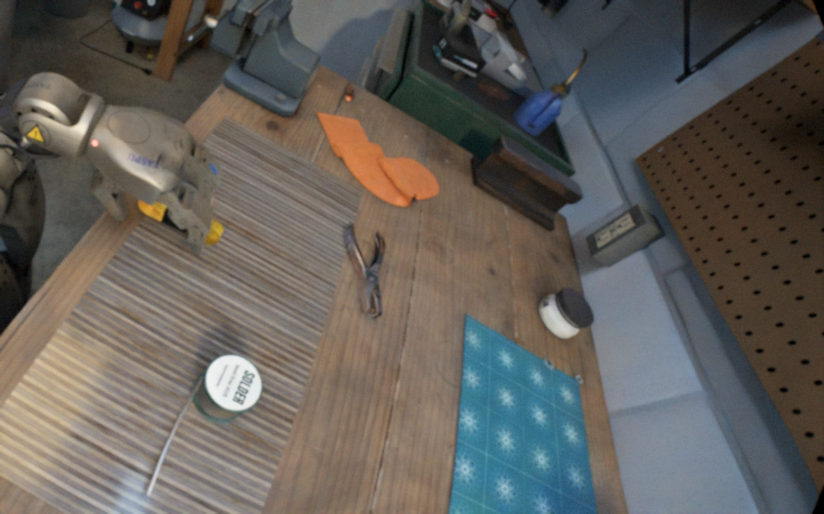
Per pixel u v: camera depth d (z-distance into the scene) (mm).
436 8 1211
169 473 339
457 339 522
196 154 408
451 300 559
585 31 1077
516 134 831
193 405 378
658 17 827
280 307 465
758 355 405
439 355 498
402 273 557
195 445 358
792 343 385
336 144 659
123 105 1960
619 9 972
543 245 725
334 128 699
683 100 670
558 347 579
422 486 396
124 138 346
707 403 440
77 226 1520
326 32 2180
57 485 308
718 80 629
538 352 558
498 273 628
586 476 459
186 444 356
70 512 300
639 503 450
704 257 503
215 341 420
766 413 390
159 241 466
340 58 2252
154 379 380
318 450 388
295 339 448
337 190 608
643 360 533
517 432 465
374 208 615
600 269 682
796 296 400
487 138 866
